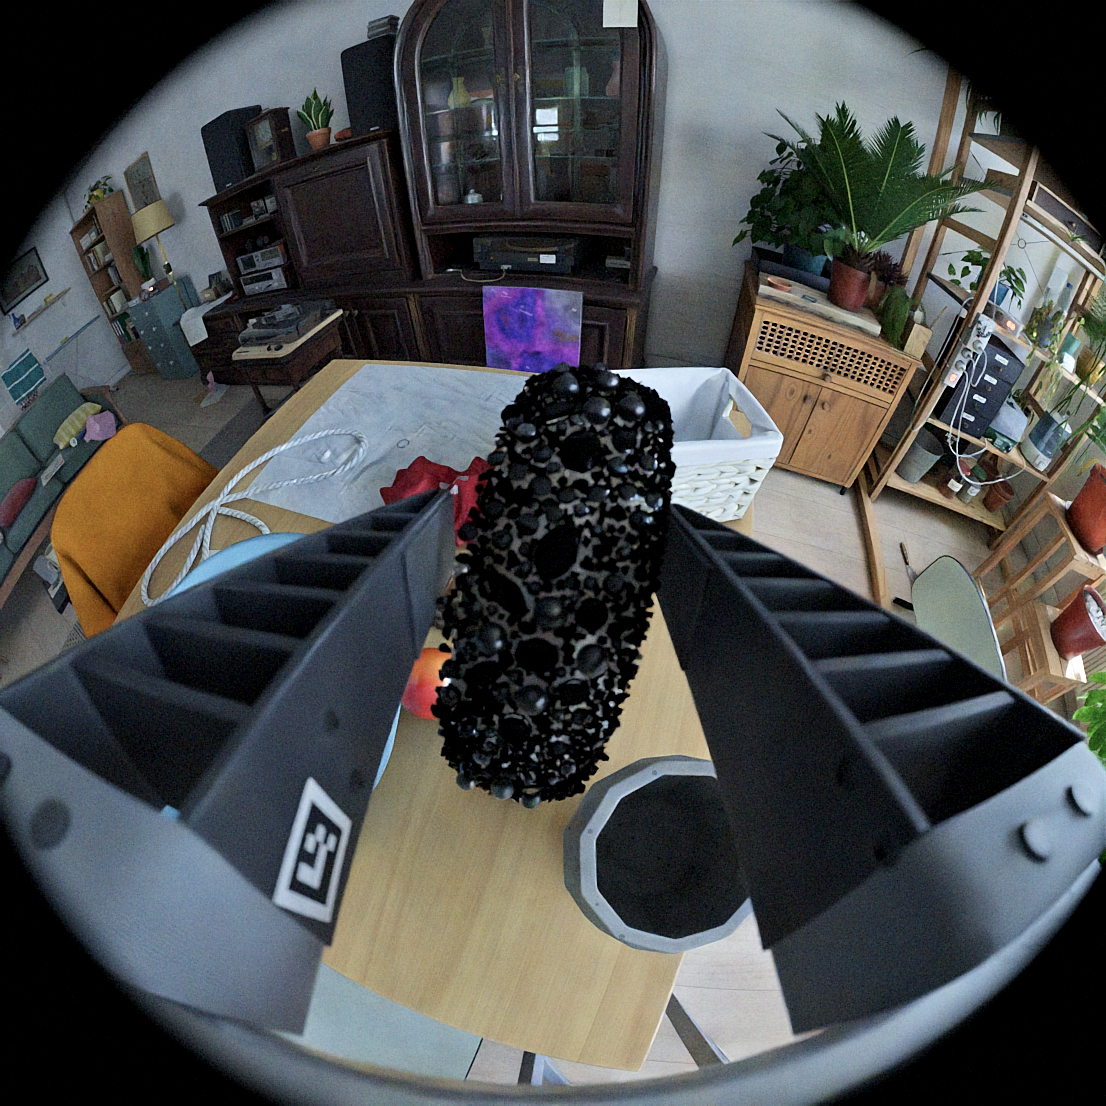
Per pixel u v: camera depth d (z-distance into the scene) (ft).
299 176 3.797
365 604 0.166
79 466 4.743
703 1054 0.943
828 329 3.580
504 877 1.000
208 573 1.129
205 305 6.507
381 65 2.657
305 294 5.485
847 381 3.960
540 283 4.815
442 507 0.286
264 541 1.168
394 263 4.924
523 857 1.038
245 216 5.033
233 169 3.832
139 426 2.323
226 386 7.601
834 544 4.734
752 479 1.587
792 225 3.577
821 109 2.684
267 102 3.471
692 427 1.832
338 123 4.025
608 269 5.018
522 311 4.869
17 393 3.690
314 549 0.212
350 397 2.374
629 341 5.018
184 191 4.854
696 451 1.343
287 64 2.887
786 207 3.448
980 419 3.423
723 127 3.400
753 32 2.118
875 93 2.149
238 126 3.261
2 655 3.303
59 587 2.837
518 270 5.016
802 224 3.330
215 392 7.460
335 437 2.140
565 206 3.949
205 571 1.119
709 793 0.852
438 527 0.277
